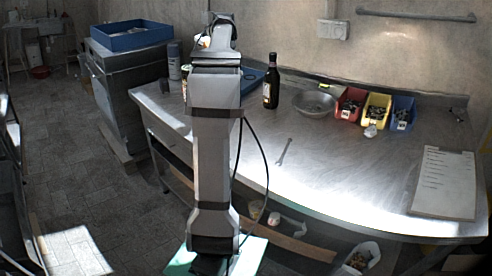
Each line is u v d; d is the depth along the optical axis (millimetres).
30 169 914
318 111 798
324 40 1043
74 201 811
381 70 843
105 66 1161
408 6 752
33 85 2247
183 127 741
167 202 1006
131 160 1234
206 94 303
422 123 547
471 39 537
